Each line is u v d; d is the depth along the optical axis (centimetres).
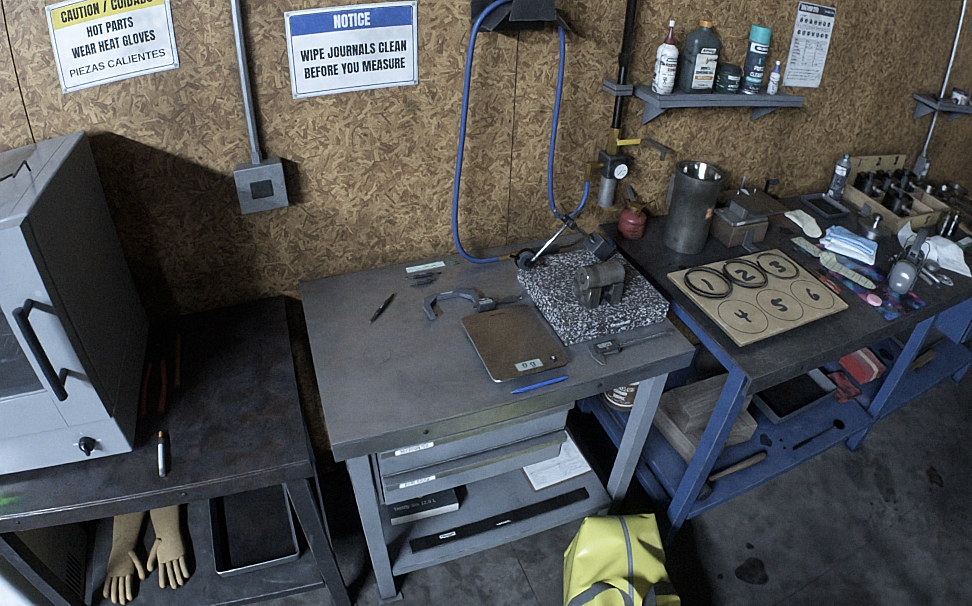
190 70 111.3
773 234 180.5
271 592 143.5
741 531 186.7
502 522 169.9
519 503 176.5
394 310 144.9
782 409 205.9
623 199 177.8
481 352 130.1
